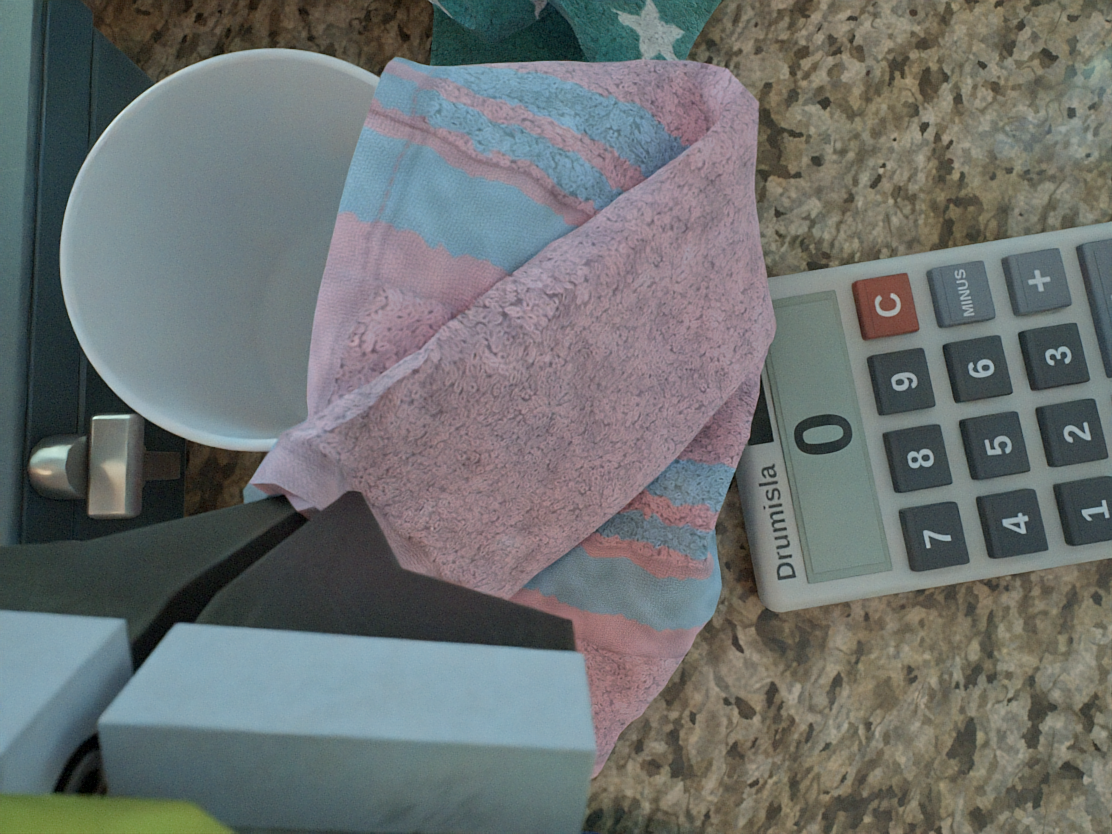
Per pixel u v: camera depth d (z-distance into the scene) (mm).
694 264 148
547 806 50
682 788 199
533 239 132
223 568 74
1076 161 214
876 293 192
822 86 217
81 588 62
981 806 197
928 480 187
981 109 216
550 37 212
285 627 61
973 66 217
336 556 79
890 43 218
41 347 150
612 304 133
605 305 131
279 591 66
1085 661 201
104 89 173
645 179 152
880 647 202
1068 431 188
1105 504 186
